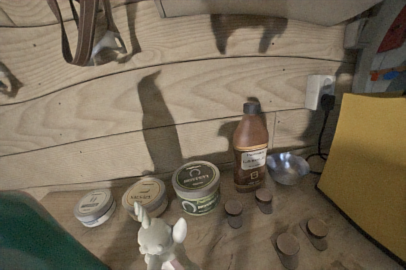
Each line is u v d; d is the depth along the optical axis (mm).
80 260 109
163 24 230
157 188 290
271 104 331
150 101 290
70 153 311
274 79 304
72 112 270
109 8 169
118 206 298
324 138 406
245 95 313
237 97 312
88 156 322
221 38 255
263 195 258
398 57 641
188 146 349
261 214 244
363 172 152
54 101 251
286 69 297
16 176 311
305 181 303
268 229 213
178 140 338
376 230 134
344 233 166
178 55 260
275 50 276
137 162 349
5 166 292
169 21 230
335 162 207
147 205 246
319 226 173
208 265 173
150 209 246
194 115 317
